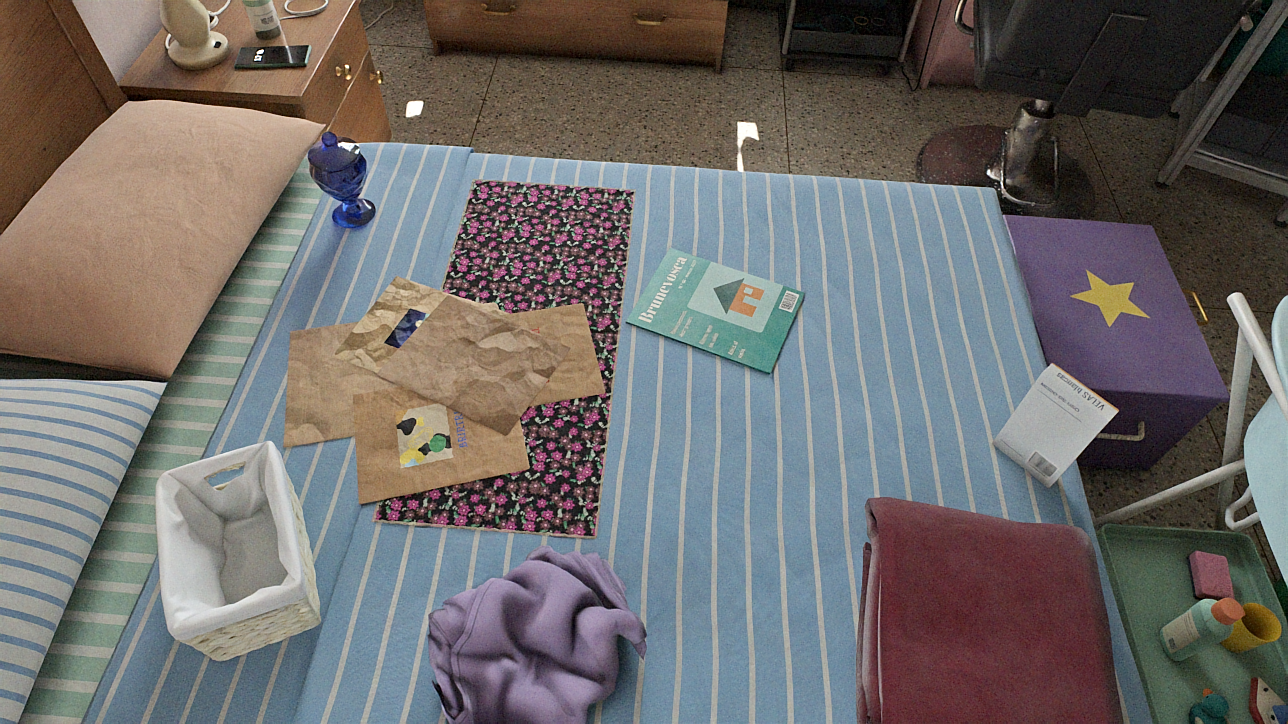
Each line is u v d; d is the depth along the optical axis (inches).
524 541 46.41
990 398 53.59
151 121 59.09
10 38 56.54
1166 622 58.24
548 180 65.54
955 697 37.68
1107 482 72.59
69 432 44.29
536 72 108.67
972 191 66.41
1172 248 91.60
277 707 40.41
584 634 40.52
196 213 54.57
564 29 105.26
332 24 75.26
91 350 49.70
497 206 63.45
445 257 59.95
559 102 104.71
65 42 61.77
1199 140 91.87
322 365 53.43
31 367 52.90
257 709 40.32
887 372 54.66
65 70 62.01
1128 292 69.74
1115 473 73.19
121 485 47.84
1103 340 66.33
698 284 58.79
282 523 40.59
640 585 45.02
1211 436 75.98
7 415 43.83
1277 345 43.43
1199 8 67.00
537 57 110.86
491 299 57.52
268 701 40.57
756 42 114.84
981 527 43.42
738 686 41.85
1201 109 98.39
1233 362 81.60
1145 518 70.48
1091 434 44.78
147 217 52.98
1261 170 91.64
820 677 42.25
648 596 44.65
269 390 52.15
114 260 50.81
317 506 47.23
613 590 43.25
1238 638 55.66
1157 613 58.64
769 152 99.76
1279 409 44.82
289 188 64.27
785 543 46.82
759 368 54.28
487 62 109.77
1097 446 70.02
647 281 59.09
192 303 52.16
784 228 62.97
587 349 54.95
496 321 56.02
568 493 48.33
